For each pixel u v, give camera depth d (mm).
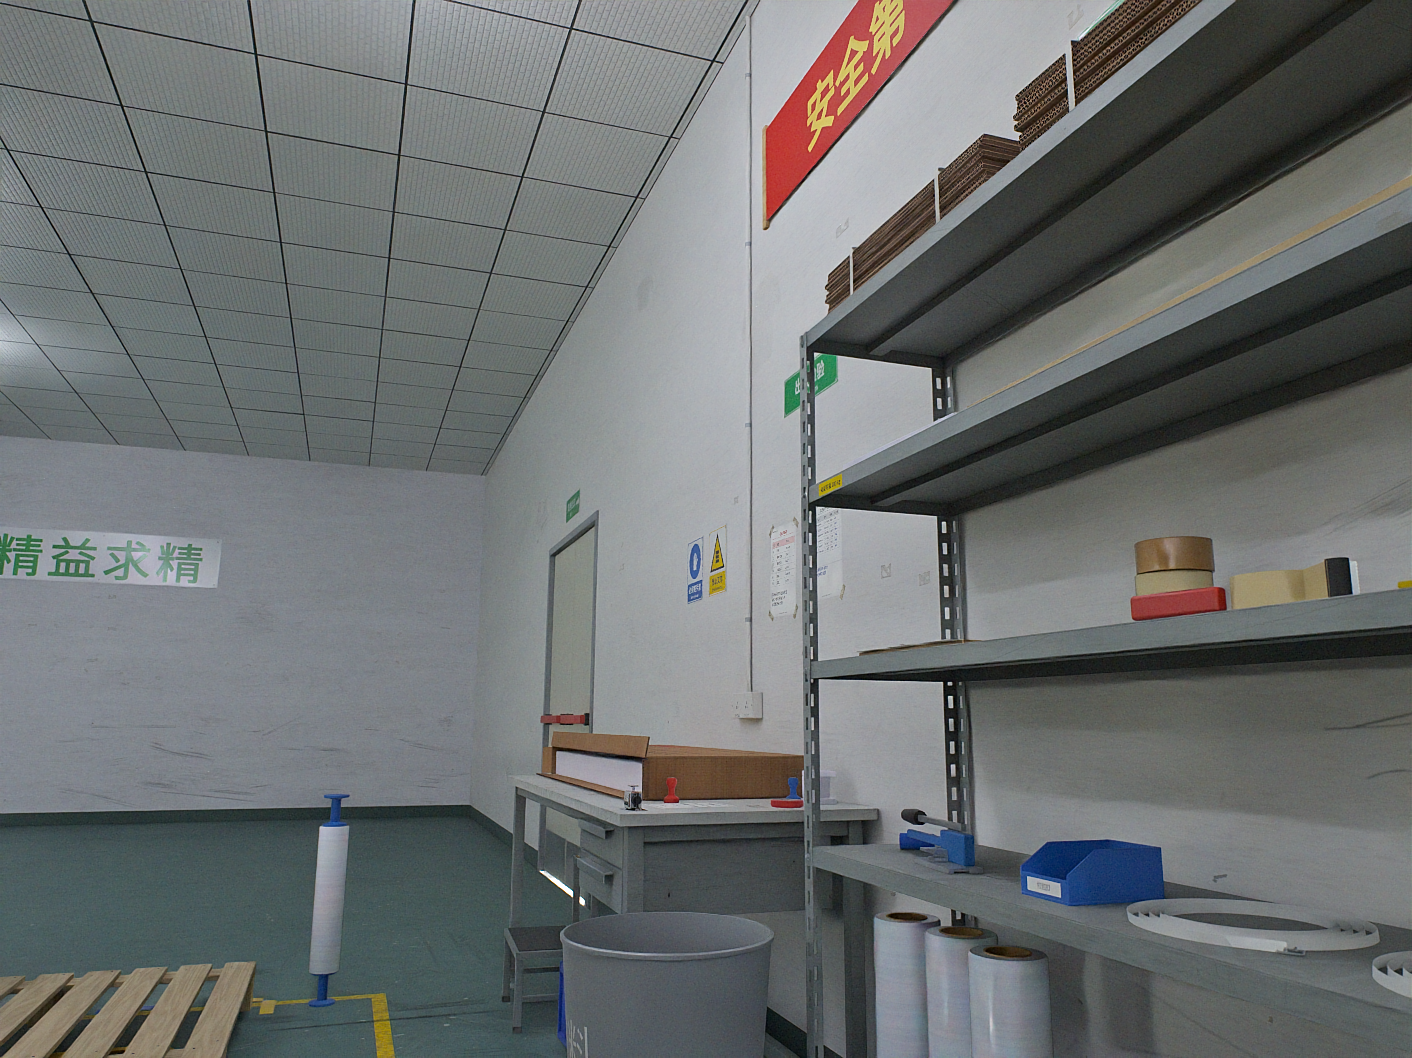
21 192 5370
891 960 1952
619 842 2481
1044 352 2111
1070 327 2038
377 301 6737
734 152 4077
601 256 6061
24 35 4135
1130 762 1801
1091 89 1462
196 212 5569
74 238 5883
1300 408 1523
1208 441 1684
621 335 5708
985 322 2240
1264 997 1066
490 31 4090
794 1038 3003
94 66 4328
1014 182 1661
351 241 5896
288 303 6783
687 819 2443
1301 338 1303
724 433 3958
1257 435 1593
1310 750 1468
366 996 3734
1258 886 1534
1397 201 988
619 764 3148
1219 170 1621
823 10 3326
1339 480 1454
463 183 5250
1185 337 1354
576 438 6721
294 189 5320
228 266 6230
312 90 4482
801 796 2940
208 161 5059
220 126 4761
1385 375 1399
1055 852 1579
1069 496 2005
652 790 2800
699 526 4169
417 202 5445
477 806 10203
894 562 2639
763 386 3601
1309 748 1470
